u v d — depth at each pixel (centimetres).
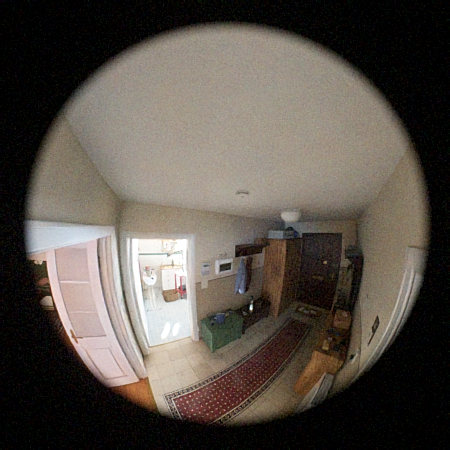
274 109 21.6
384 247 42.6
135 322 108.8
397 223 27.0
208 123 28.2
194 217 178.4
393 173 24.7
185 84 15.2
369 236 83.1
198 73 12.9
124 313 90.5
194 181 73.3
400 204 23.2
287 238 264.3
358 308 73.5
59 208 17.9
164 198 113.8
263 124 27.5
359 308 70.0
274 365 104.3
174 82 14.2
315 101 15.8
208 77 14.1
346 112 14.8
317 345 67.7
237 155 45.0
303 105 18.1
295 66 9.4
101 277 69.6
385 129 11.6
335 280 216.6
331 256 236.7
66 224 20.9
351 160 32.2
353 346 40.6
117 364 49.3
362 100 9.3
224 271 198.7
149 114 21.6
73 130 14.2
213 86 16.4
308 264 284.9
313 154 36.7
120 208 113.3
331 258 236.0
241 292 214.9
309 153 36.7
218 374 94.5
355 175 41.4
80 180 28.3
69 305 39.5
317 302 241.8
